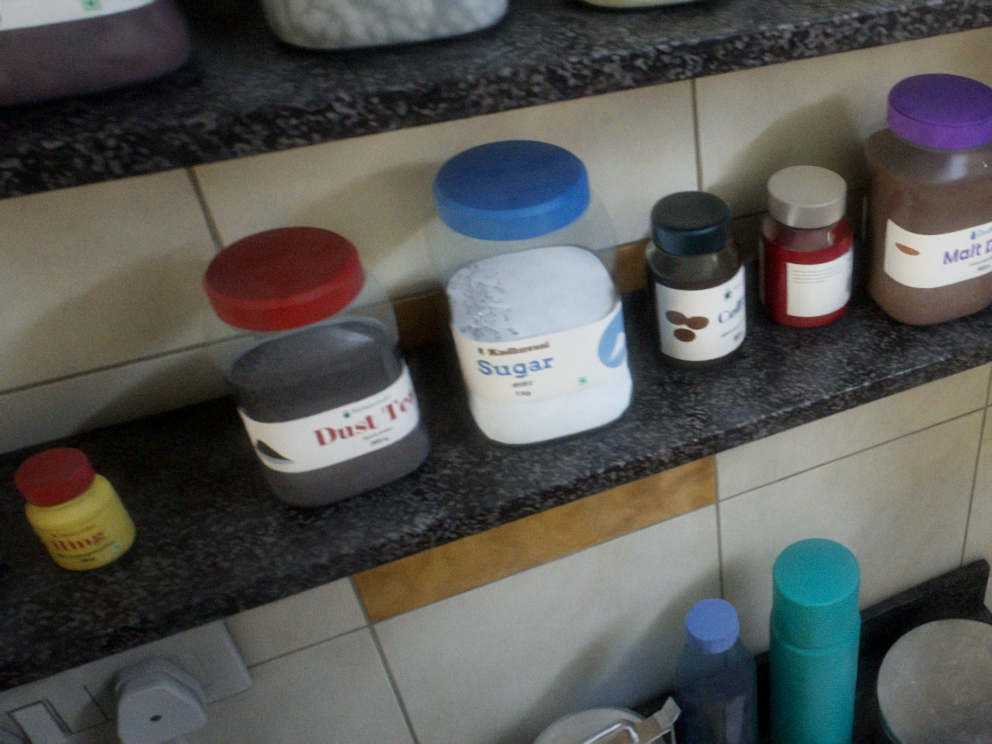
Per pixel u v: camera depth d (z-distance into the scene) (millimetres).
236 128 427
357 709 929
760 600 1133
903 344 791
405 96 453
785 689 1046
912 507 1175
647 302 808
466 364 649
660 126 750
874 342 790
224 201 633
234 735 876
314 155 644
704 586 1072
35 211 587
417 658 930
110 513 584
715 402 729
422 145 673
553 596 970
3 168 395
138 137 411
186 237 634
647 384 738
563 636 1009
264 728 888
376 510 638
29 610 570
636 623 1052
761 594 1128
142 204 612
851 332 797
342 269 582
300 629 847
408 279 721
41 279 608
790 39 530
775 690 1066
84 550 580
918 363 776
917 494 1166
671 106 745
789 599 962
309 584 612
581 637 1023
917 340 796
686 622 953
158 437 670
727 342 744
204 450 664
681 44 502
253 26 482
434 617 912
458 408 708
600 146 735
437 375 731
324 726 921
